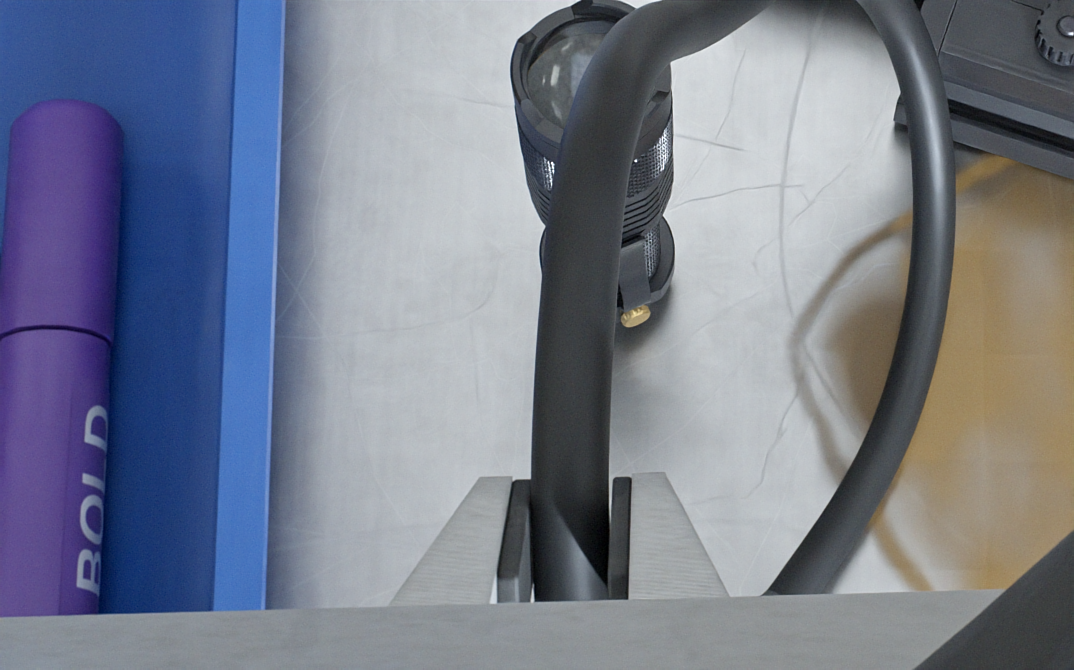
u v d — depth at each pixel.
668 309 0.533
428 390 0.525
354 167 0.541
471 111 0.547
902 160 0.546
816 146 0.547
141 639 0.173
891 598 0.179
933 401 0.527
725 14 0.396
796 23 0.557
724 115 0.548
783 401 0.527
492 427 0.523
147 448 0.516
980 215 0.542
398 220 0.538
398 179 0.541
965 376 0.529
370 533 0.514
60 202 0.511
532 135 0.455
